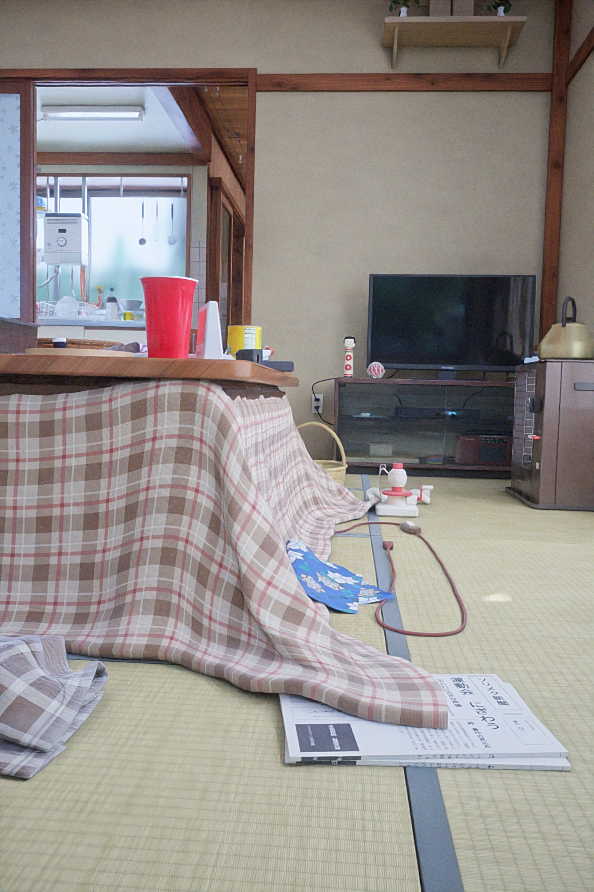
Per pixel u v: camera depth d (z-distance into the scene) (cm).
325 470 218.4
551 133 347.8
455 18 329.1
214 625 97.4
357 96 357.6
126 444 103.9
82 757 70.2
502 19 327.8
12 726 70.5
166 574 100.4
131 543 102.6
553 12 348.7
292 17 357.2
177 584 100.0
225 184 569.7
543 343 257.1
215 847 56.9
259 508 101.8
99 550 104.1
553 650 103.7
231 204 605.5
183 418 102.7
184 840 57.7
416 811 62.5
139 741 73.7
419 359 338.6
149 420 103.3
